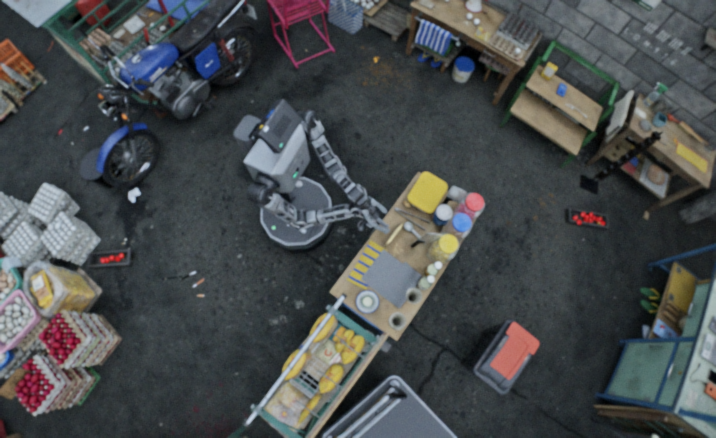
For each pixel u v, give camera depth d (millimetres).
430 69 3340
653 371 1981
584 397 2385
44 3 1295
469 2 2781
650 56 2254
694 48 1996
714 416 1437
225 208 2830
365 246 1996
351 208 1850
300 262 2704
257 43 3413
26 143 3012
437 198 2014
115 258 2605
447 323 2577
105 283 2594
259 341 2505
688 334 1882
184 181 2900
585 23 2421
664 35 2073
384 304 1895
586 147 3114
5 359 1987
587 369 2457
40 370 1914
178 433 2255
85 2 3156
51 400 1933
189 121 3096
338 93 3214
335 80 3264
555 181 2982
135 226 2760
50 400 1932
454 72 3234
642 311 2607
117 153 2981
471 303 2628
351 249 2746
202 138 3038
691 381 1685
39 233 2476
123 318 2511
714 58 1954
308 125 1744
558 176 3000
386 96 3215
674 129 2405
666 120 2321
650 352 2113
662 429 1924
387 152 3024
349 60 3349
